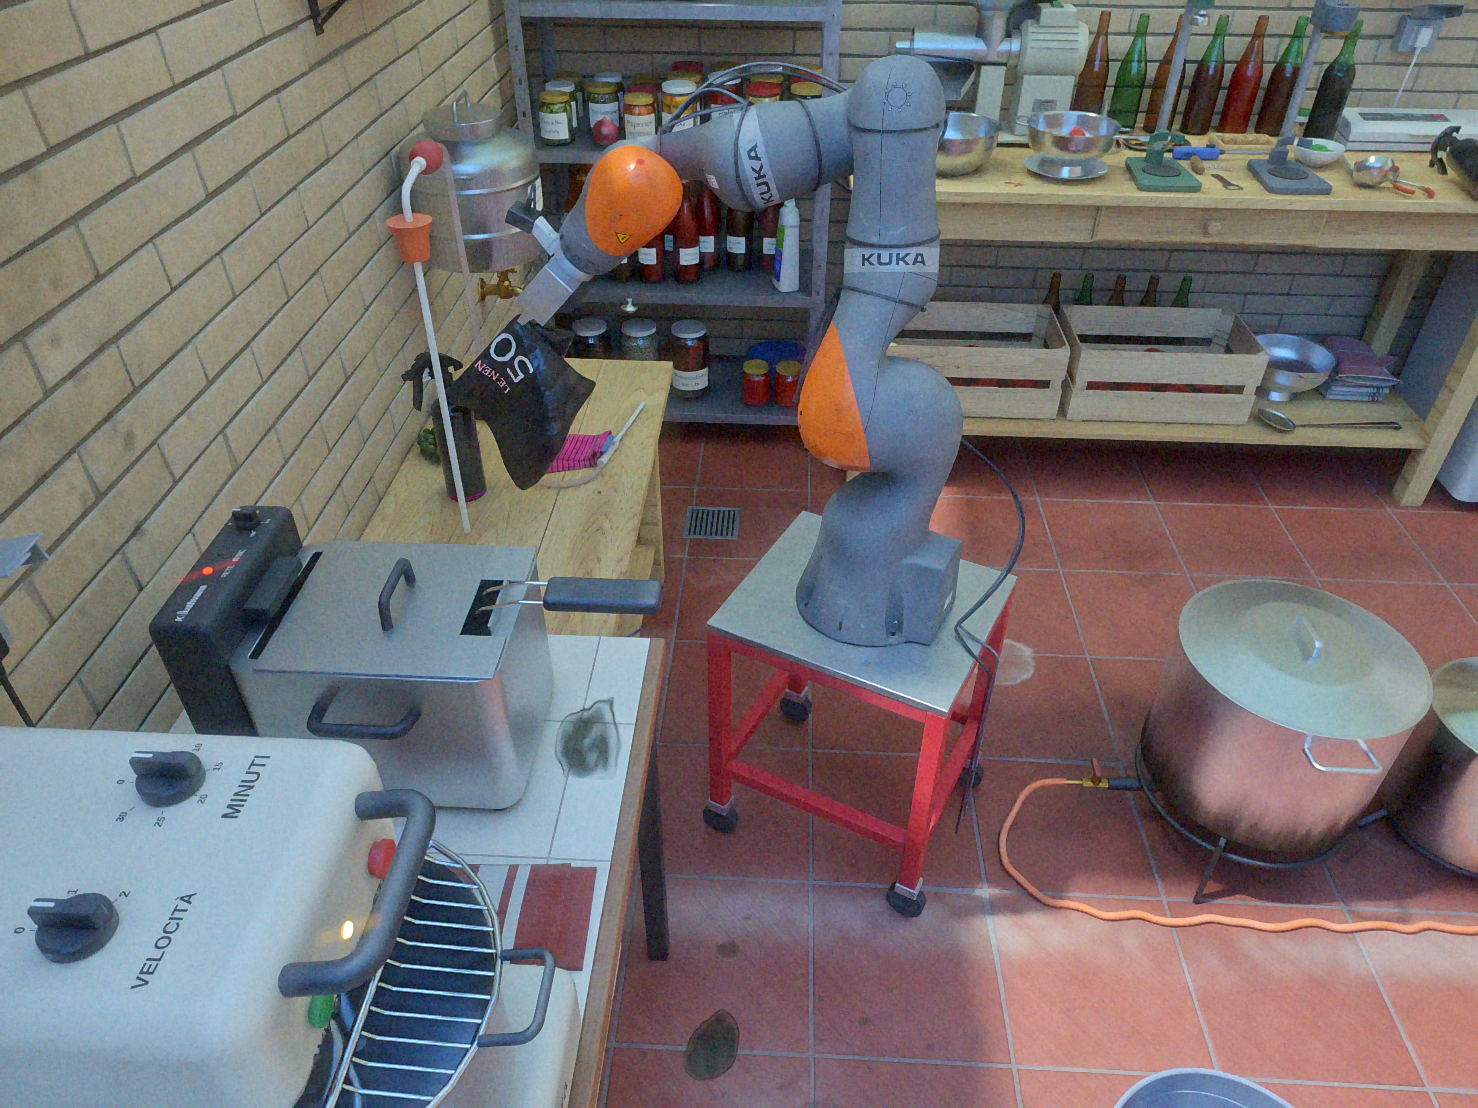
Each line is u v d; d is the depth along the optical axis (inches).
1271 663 68.09
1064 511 114.93
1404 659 69.38
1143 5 106.32
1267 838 70.89
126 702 46.43
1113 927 74.02
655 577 102.96
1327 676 67.12
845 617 65.17
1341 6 88.23
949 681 63.12
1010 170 100.22
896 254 55.82
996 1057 66.57
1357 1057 66.74
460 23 88.97
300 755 26.29
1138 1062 66.38
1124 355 109.83
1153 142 97.45
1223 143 106.24
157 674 48.68
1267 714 65.68
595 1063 37.06
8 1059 21.31
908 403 57.25
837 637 65.82
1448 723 72.68
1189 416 113.90
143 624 47.40
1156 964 71.78
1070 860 78.50
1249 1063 66.38
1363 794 68.74
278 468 59.65
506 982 34.77
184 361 49.86
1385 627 72.27
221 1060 21.11
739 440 126.50
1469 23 105.83
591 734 49.47
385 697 41.15
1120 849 79.32
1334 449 125.70
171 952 21.96
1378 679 67.21
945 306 119.70
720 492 117.52
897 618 65.62
